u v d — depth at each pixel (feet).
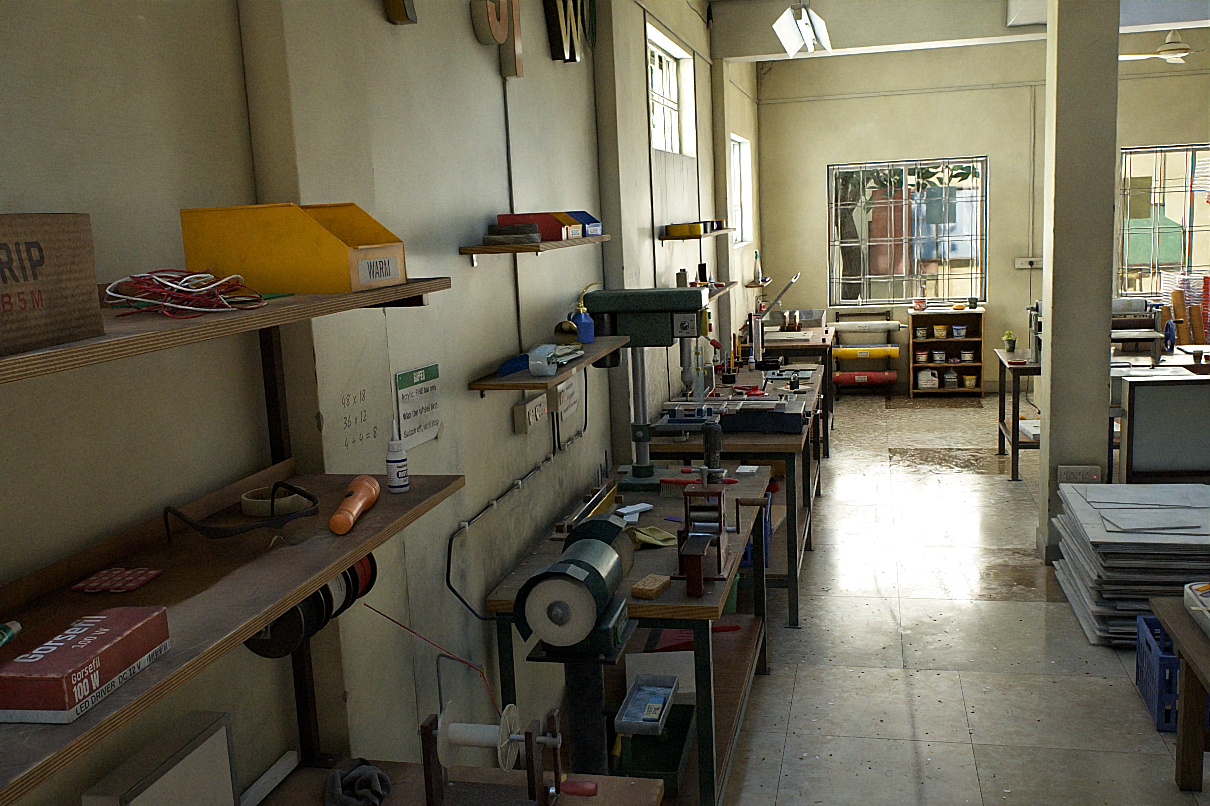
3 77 4.397
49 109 4.642
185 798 4.895
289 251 5.003
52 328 3.138
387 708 7.182
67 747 3.063
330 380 6.463
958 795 11.169
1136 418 17.357
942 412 30.915
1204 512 15.313
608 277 14.208
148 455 5.258
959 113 32.519
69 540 4.737
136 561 4.749
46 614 4.134
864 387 34.352
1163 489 16.440
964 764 11.771
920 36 22.954
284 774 6.313
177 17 5.506
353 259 4.979
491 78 10.066
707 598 9.387
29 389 4.519
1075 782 11.307
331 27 6.511
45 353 2.994
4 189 4.397
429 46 8.654
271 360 6.089
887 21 23.043
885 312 33.830
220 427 5.840
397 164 8.051
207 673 5.708
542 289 11.571
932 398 33.126
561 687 12.149
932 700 13.300
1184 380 16.856
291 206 4.962
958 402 32.286
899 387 34.214
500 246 9.135
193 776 4.954
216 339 5.811
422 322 8.475
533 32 11.335
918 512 21.244
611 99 13.811
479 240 9.723
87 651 3.333
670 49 20.161
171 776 4.799
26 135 4.514
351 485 5.366
